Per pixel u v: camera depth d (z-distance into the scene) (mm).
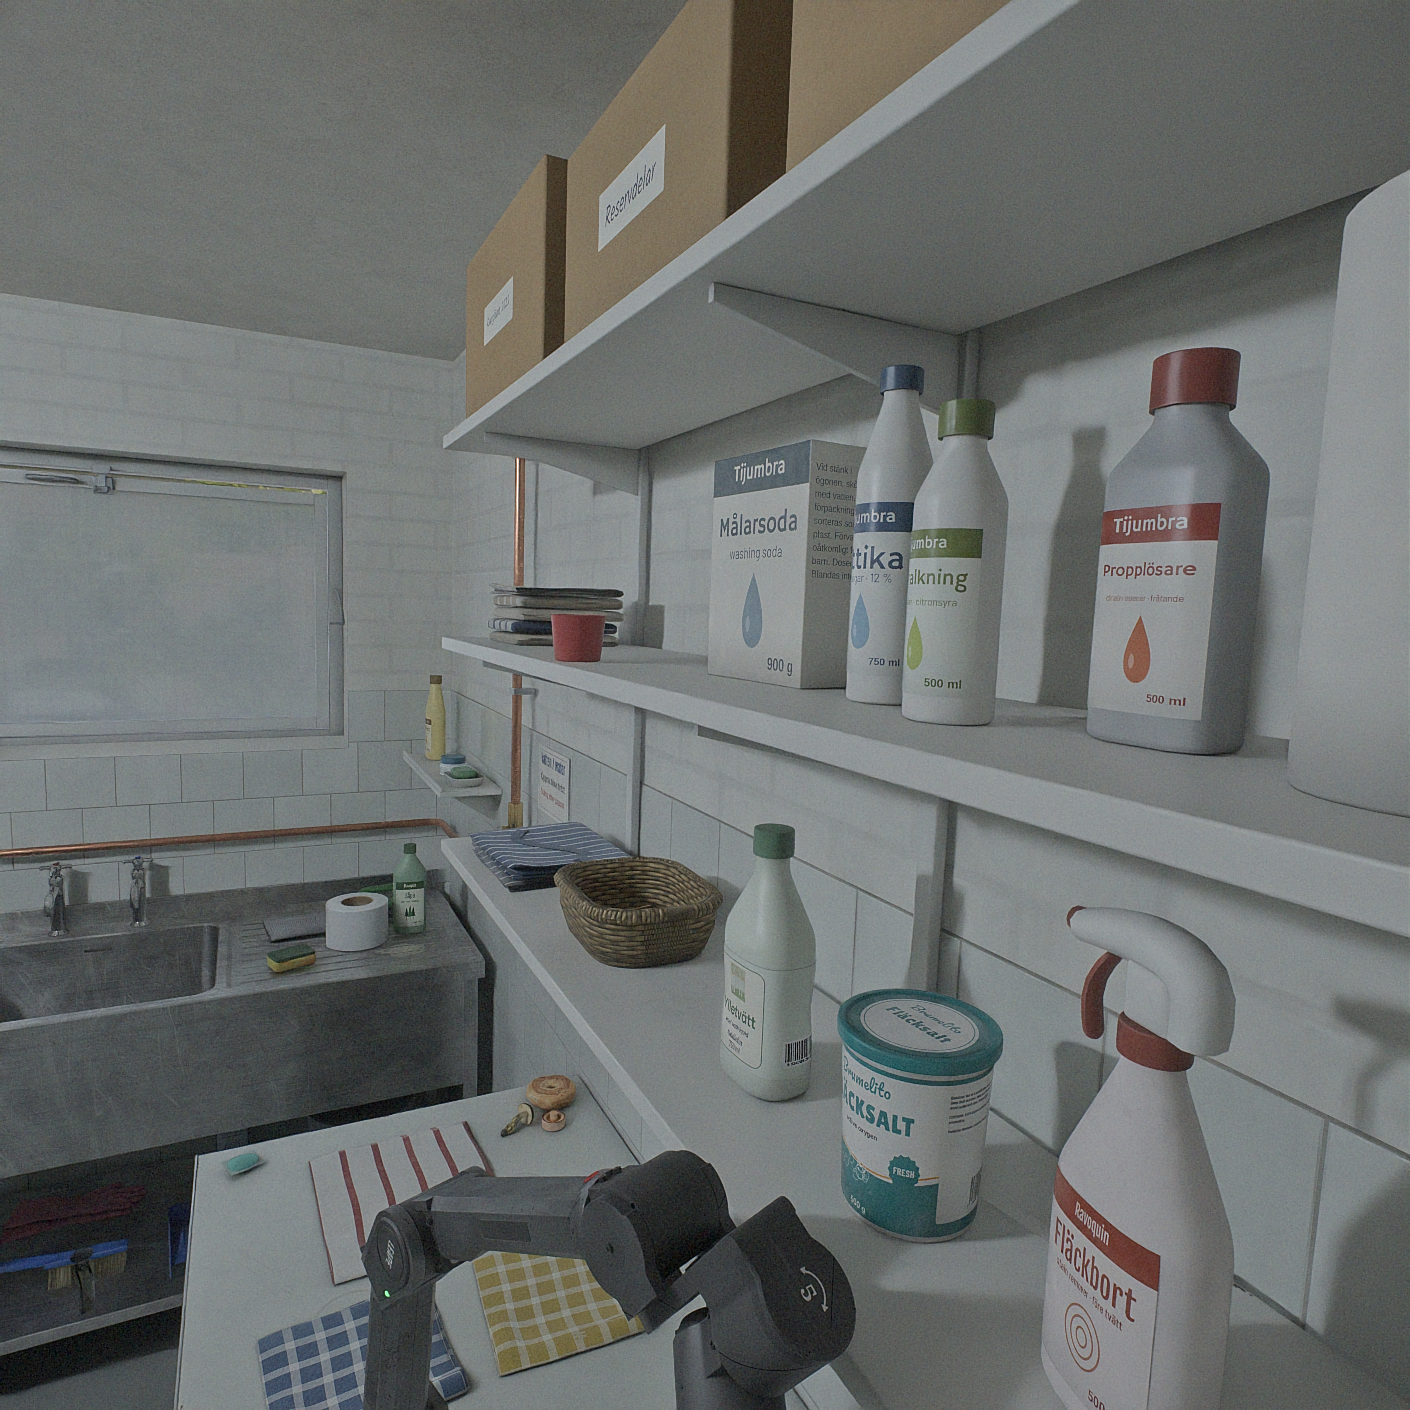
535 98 1254
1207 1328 410
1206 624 436
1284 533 547
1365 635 325
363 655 2650
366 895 2412
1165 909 623
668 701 687
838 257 602
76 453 2385
